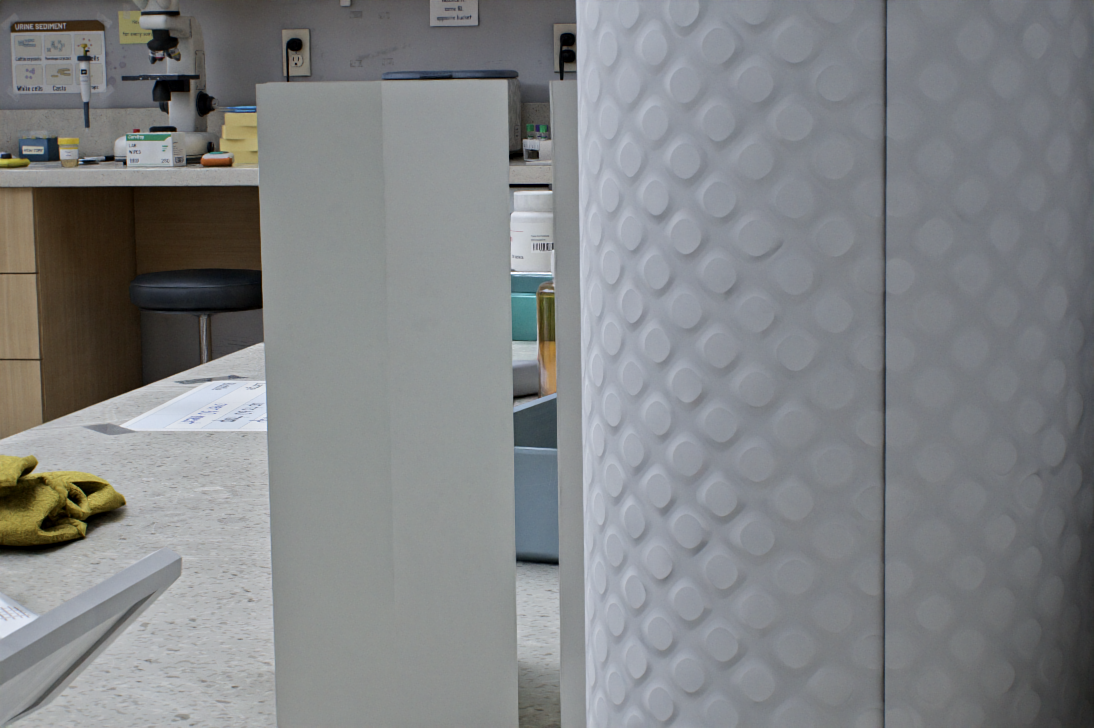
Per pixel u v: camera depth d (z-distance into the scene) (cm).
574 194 55.0
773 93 37.9
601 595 42.0
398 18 552.8
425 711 66.2
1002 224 38.5
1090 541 41.3
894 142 37.7
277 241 63.8
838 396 38.3
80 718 72.4
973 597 39.1
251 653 80.2
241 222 564.3
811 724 39.1
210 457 121.6
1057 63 38.9
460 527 65.7
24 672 37.0
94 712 73.1
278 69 560.4
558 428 55.9
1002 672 39.5
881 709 39.0
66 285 529.9
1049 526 39.9
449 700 66.2
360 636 65.9
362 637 65.9
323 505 65.2
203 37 563.1
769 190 38.1
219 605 87.6
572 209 55.1
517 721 66.3
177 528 102.6
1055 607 40.2
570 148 54.9
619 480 40.9
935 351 38.3
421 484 65.6
